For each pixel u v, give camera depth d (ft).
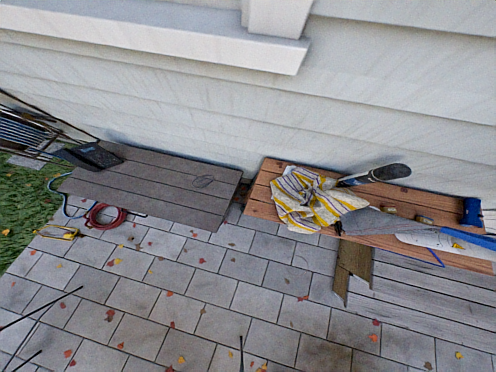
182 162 2.897
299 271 3.915
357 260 3.424
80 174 2.803
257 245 4.142
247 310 3.616
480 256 1.125
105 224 4.343
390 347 3.373
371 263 3.043
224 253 4.066
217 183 2.740
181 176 2.790
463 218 1.716
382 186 1.914
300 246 4.133
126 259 4.012
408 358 3.308
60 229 4.290
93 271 3.910
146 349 3.359
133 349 3.358
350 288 3.303
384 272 2.928
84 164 2.508
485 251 1.084
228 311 3.607
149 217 4.414
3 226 4.329
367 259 3.210
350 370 3.232
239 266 3.953
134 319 3.552
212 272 3.920
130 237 4.206
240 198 4.627
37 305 3.649
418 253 1.632
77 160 2.414
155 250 4.093
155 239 4.195
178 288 3.776
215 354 3.328
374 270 2.944
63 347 3.370
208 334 3.454
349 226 1.613
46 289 3.767
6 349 3.357
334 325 3.513
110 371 3.228
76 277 3.861
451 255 1.626
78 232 4.262
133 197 2.643
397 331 3.475
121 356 3.315
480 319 2.665
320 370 3.237
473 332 3.032
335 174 1.975
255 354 3.330
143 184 2.732
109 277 3.860
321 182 1.687
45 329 3.484
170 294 3.723
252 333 3.460
